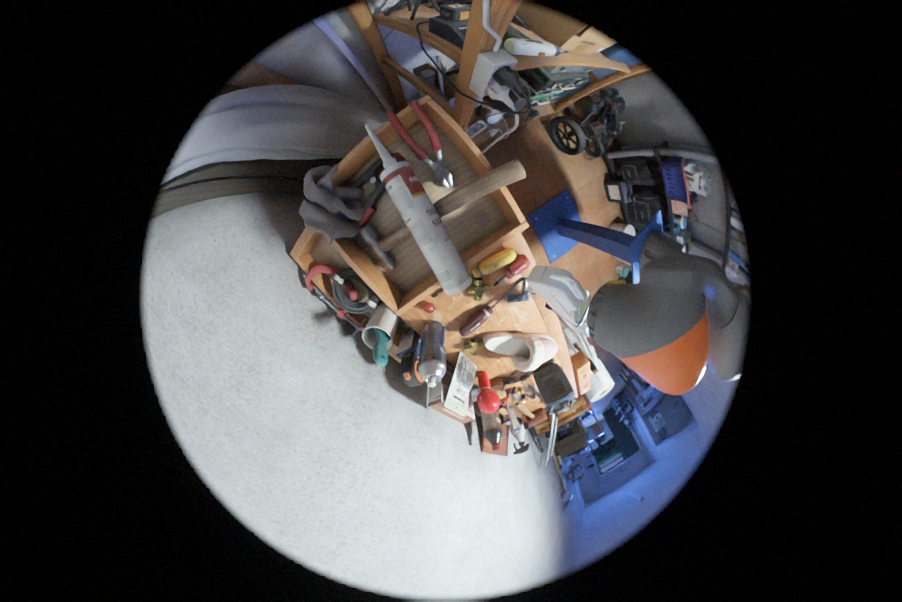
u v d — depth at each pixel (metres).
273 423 0.147
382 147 0.196
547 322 0.455
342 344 0.402
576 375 0.641
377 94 0.380
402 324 0.498
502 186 0.226
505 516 0.312
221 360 0.113
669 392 0.063
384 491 0.208
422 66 0.250
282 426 0.159
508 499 0.414
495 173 0.213
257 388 0.157
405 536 0.122
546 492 0.685
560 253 1.214
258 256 0.268
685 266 0.059
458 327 0.450
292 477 0.103
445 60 0.337
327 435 0.223
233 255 0.196
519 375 0.561
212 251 0.137
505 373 0.549
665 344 0.076
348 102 0.248
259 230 0.285
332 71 0.163
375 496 0.185
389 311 0.434
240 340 0.167
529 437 1.180
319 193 0.214
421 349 0.358
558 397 0.409
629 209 0.899
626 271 1.165
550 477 0.951
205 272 0.117
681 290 0.064
